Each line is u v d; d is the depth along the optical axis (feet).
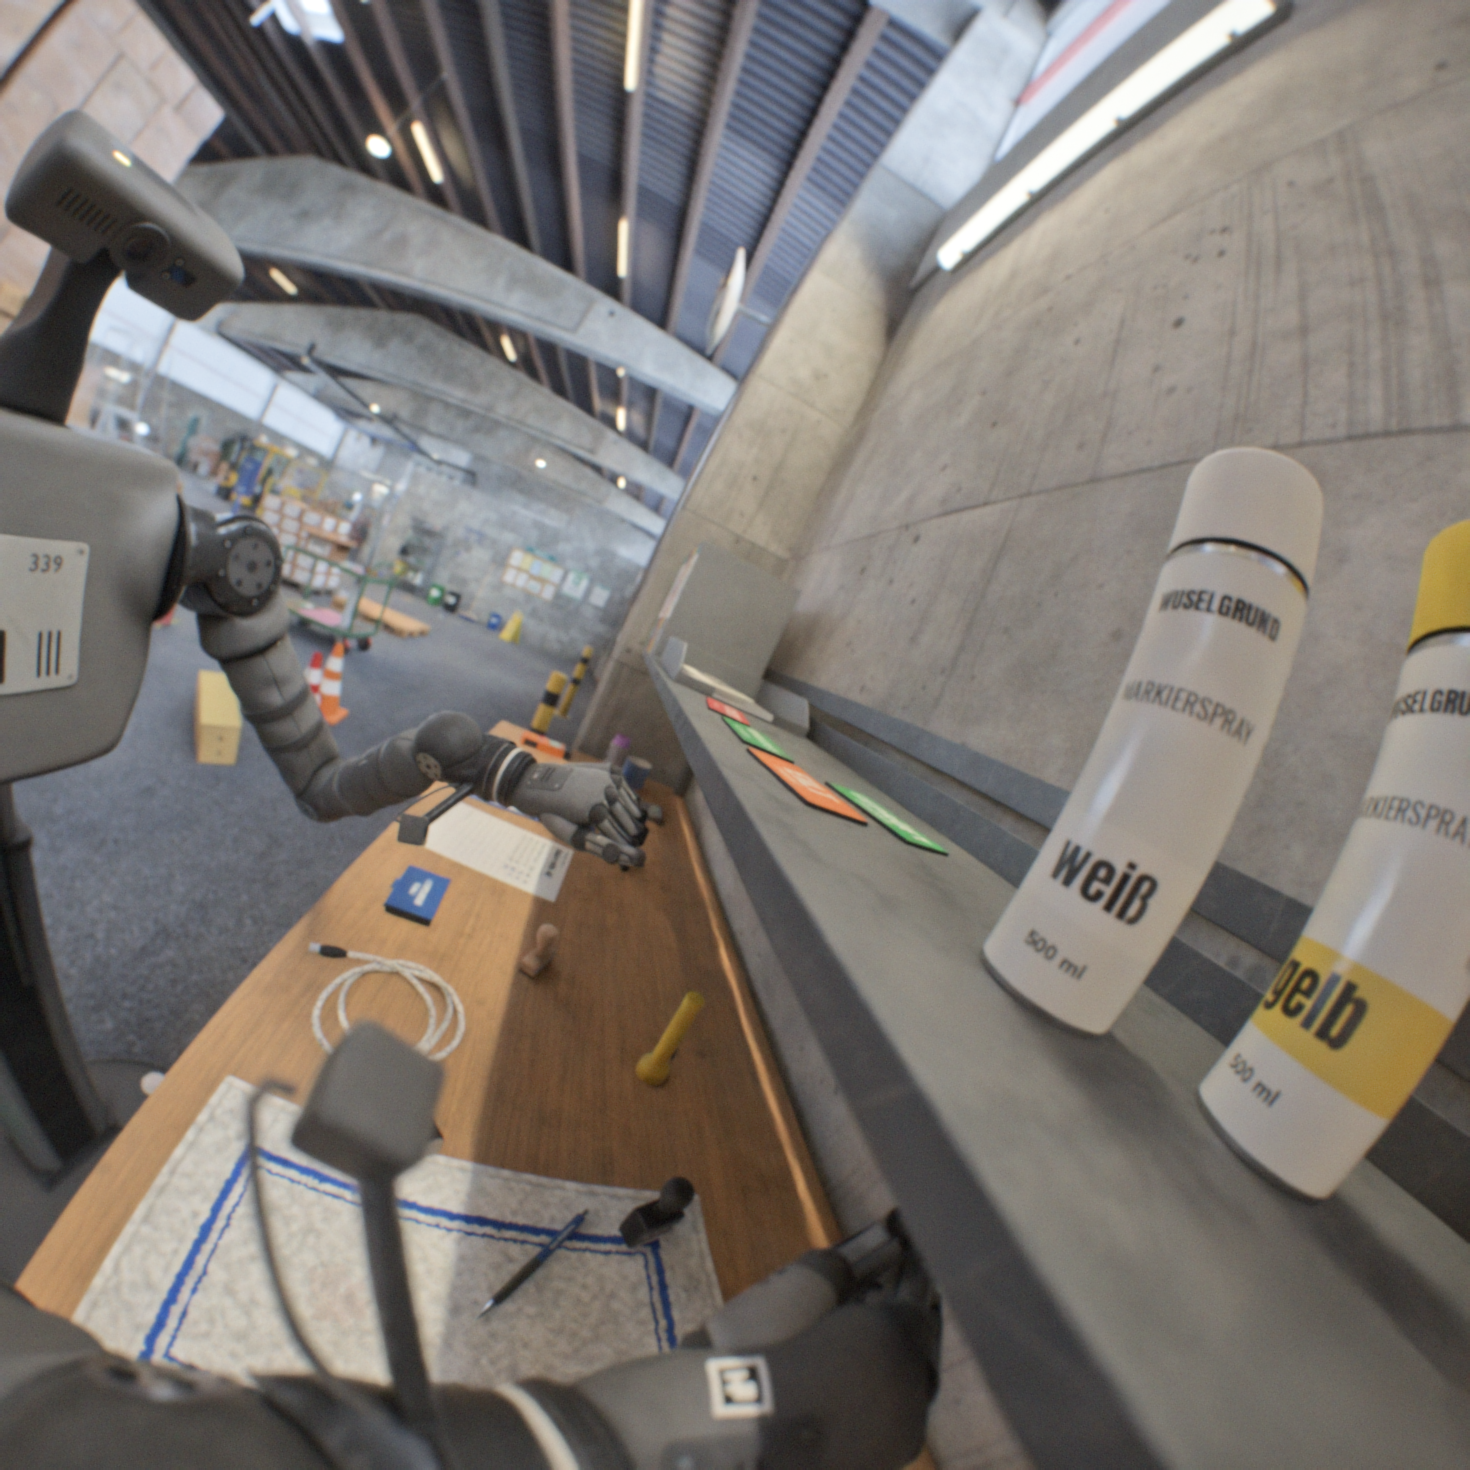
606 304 26.780
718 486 5.393
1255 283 0.855
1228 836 0.854
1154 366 1.366
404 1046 0.248
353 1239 0.671
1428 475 0.420
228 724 5.490
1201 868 0.404
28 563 0.461
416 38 8.205
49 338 0.322
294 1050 1.053
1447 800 0.187
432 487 28.602
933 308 4.197
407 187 20.811
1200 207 1.043
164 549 0.828
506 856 2.792
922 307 4.566
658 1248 1.014
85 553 0.607
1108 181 1.700
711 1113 1.646
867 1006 0.378
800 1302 0.278
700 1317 0.831
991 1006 0.451
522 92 11.526
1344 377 0.607
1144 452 1.389
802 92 8.893
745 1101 1.773
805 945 0.501
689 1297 0.884
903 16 4.192
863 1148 1.453
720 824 0.896
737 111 10.522
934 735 1.893
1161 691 0.451
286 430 72.205
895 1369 0.211
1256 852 0.772
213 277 0.544
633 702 5.848
